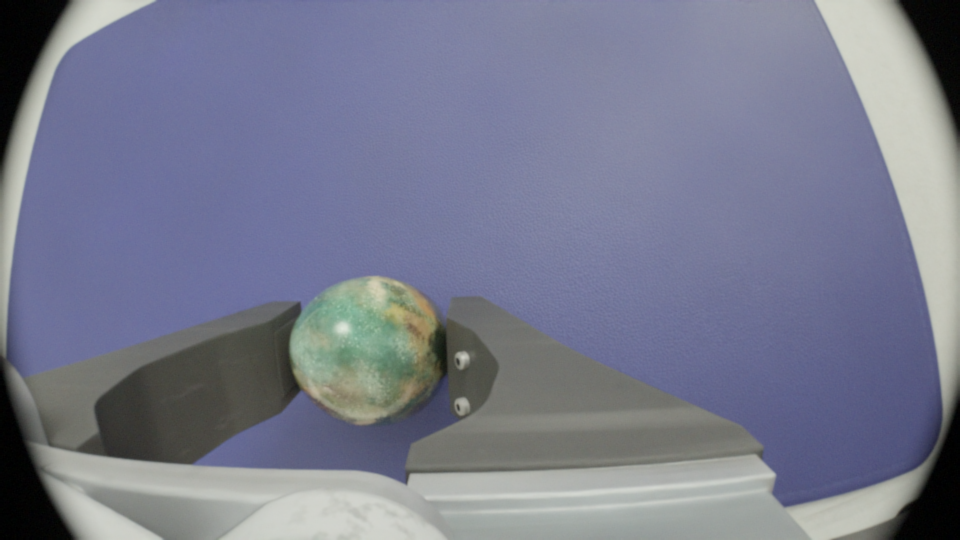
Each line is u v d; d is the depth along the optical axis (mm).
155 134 195
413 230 162
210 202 179
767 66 155
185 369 84
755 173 147
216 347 92
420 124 171
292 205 172
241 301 166
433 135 169
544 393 63
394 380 101
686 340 138
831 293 134
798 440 126
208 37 204
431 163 167
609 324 143
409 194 165
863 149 142
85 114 209
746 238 142
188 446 84
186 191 183
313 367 93
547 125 163
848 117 146
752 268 140
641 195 151
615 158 156
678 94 158
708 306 140
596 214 152
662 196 150
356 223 166
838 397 126
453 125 169
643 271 145
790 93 151
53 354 177
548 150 161
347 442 147
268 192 175
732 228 144
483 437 52
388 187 167
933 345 124
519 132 164
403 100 175
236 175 180
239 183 179
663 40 164
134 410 70
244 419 99
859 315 131
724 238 144
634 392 62
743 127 151
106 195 192
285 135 181
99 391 63
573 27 171
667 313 141
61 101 218
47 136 213
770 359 133
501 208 158
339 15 192
